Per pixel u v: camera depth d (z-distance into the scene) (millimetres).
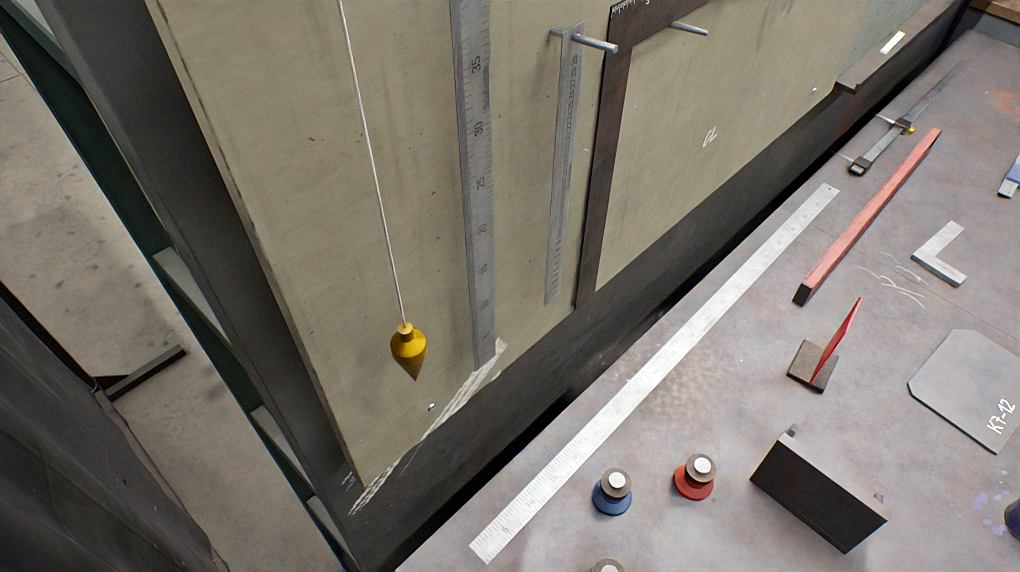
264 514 1753
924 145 1361
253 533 1721
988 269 1215
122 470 1207
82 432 1098
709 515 915
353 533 846
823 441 989
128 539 911
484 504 919
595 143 631
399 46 392
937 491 942
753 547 888
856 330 1121
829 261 1151
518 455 967
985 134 1473
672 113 729
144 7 321
